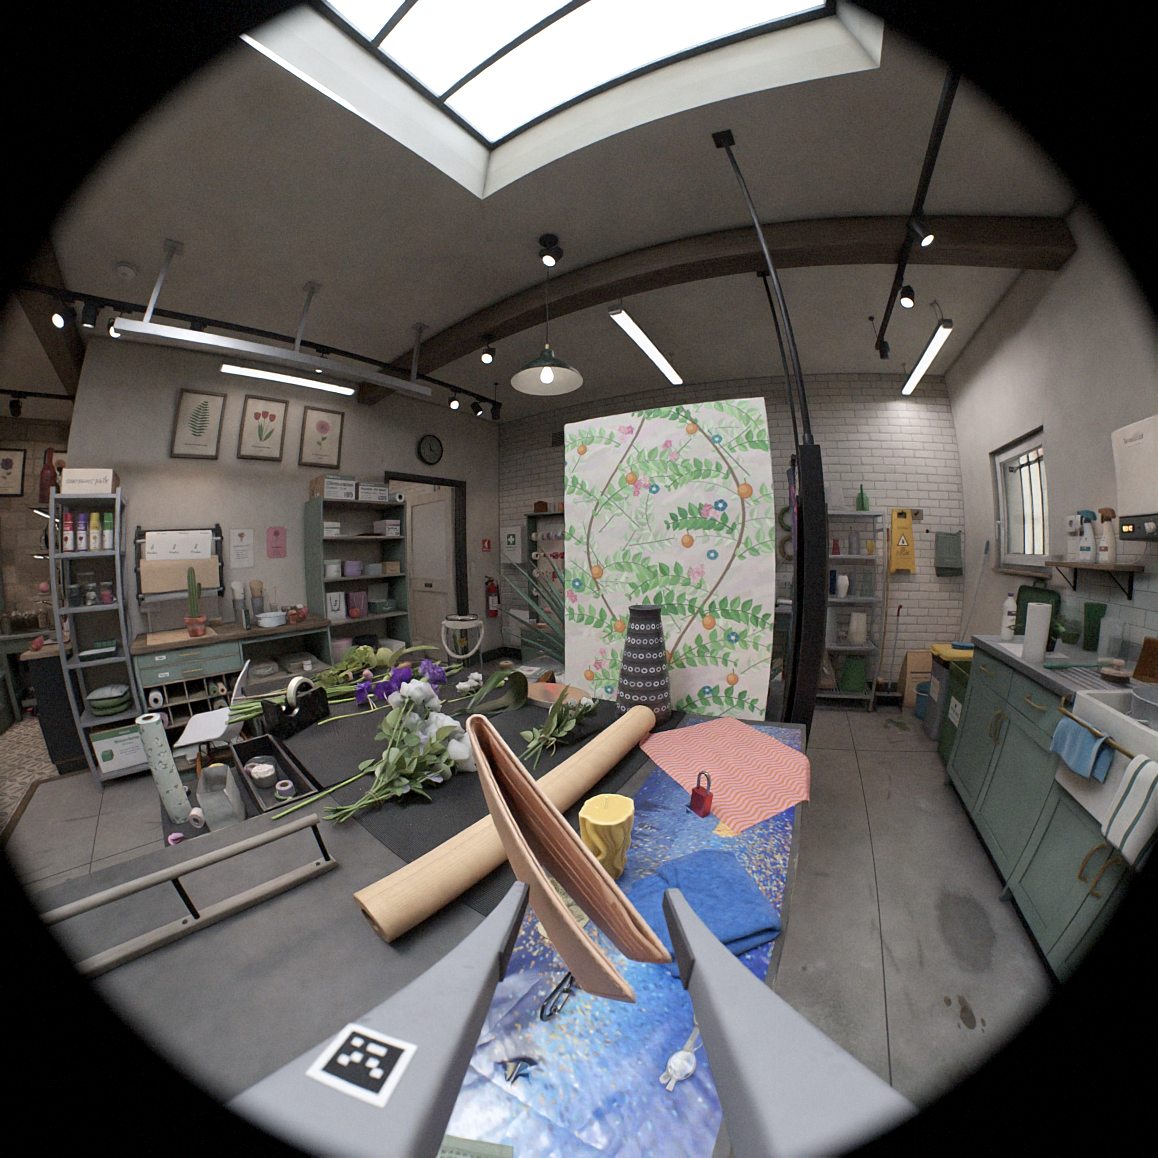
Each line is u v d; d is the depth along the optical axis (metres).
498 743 0.132
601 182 1.105
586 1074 0.146
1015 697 0.840
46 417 1.242
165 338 0.887
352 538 2.749
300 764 0.667
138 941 0.128
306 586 2.716
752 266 1.415
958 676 1.515
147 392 1.369
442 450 3.975
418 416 3.699
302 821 0.367
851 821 1.342
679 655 1.081
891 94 0.363
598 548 1.204
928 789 1.345
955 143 0.408
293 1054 0.111
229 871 0.300
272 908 0.272
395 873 0.345
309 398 2.610
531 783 0.118
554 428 4.400
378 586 3.196
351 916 0.307
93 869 0.508
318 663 2.448
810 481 0.858
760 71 0.491
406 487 5.929
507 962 0.063
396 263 1.535
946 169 0.523
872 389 2.602
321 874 0.365
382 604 3.100
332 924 0.284
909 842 1.048
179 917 0.190
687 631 1.068
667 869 0.405
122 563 1.355
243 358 1.983
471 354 2.838
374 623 3.330
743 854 0.445
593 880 0.100
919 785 1.410
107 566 1.275
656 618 0.960
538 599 4.627
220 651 1.677
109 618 1.283
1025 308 0.853
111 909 0.143
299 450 2.612
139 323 0.743
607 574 1.191
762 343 2.517
